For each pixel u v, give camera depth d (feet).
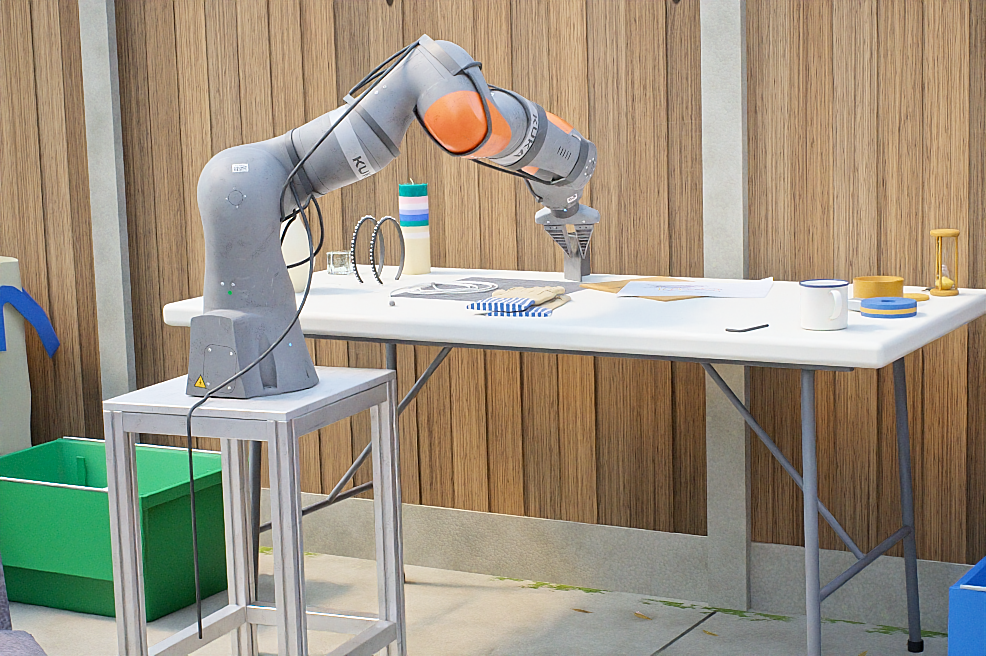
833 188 13.274
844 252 13.300
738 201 13.517
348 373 12.222
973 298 12.184
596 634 13.522
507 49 14.340
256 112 15.539
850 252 13.278
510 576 14.979
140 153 16.181
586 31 14.009
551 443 14.655
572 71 14.108
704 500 14.097
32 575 14.542
